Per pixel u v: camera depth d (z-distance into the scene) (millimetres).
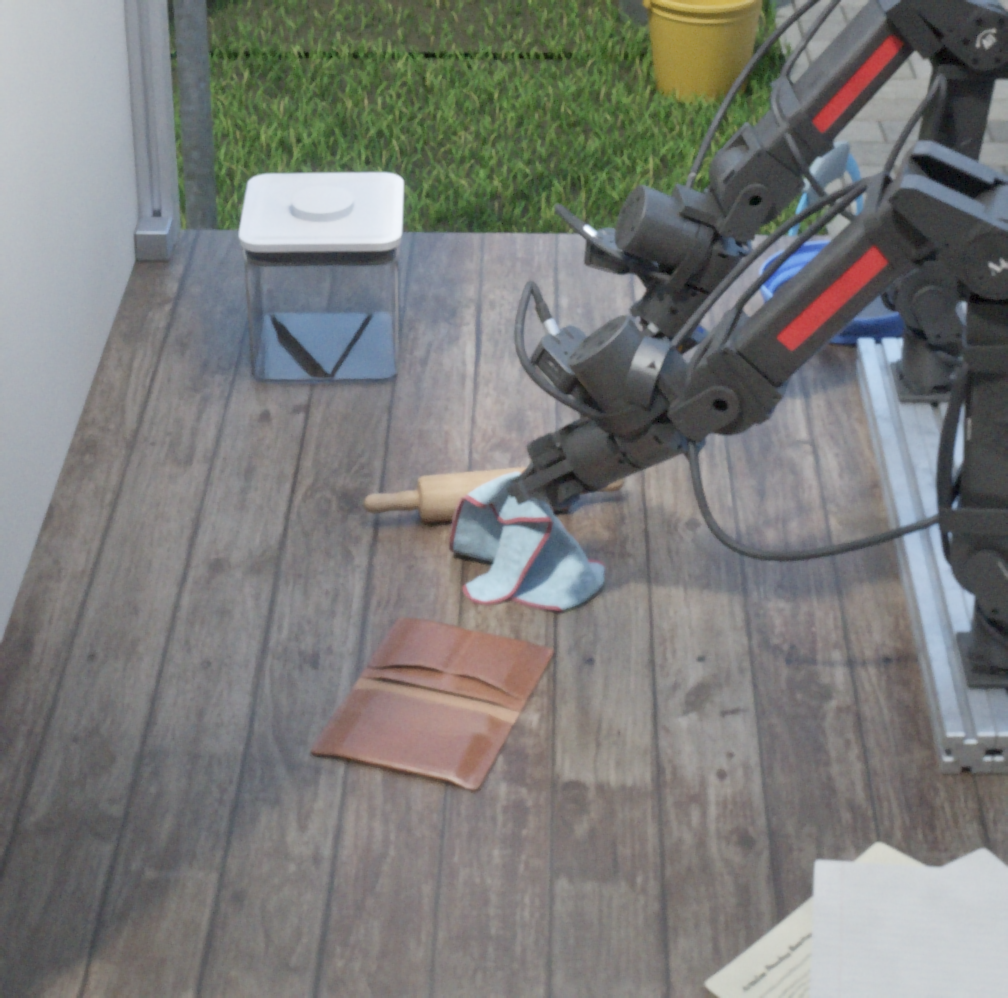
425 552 2070
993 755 1755
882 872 1660
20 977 1590
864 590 1992
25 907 1657
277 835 1727
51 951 1614
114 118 2479
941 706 1776
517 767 1793
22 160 2044
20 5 2032
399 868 1689
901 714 1832
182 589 2027
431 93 4971
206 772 1797
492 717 1843
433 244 2628
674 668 1902
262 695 1886
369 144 4729
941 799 1734
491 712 1855
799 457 2194
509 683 1880
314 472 2198
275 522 2121
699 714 1845
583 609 1983
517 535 1994
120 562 2067
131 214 2584
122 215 2529
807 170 2082
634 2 5232
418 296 2515
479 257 2595
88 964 1602
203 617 1988
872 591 1990
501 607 1990
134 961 1604
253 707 1872
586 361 1822
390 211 2340
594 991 1565
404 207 4468
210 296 2528
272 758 1811
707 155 4646
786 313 1747
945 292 2154
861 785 1754
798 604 1977
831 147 2091
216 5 5485
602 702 1864
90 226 2352
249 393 2336
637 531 2090
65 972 1595
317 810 1752
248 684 1900
